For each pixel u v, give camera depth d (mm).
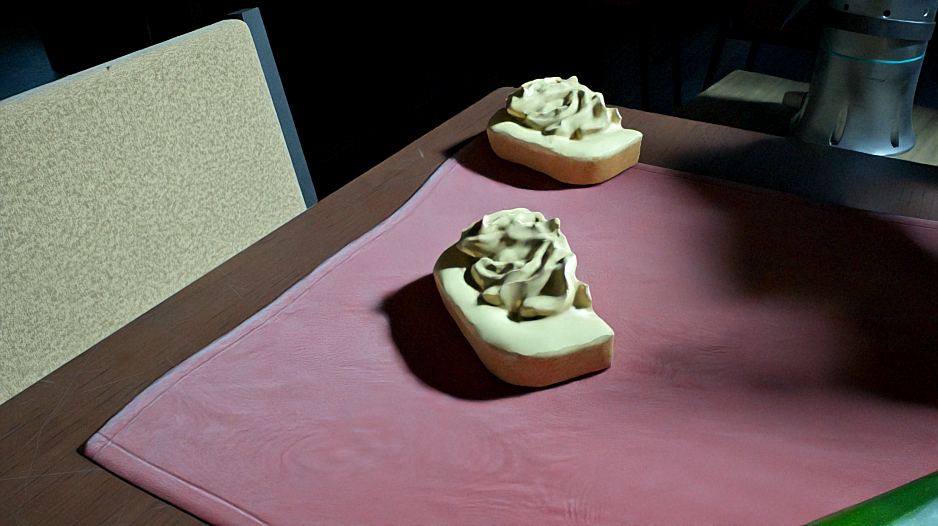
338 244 524
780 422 368
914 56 918
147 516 338
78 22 2955
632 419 374
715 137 641
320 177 2286
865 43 914
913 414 368
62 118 525
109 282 567
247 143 660
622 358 412
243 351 430
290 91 2732
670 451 356
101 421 389
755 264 481
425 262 499
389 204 568
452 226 536
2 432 385
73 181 536
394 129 2561
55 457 369
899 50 908
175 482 352
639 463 351
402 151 645
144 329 453
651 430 367
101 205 555
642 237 513
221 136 636
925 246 489
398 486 346
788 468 344
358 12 2820
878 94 938
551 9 2234
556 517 328
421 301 463
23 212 510
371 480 349
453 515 331
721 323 433
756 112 1104
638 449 358
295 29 2580
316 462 359
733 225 521
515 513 330
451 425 376
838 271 471
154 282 599
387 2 2943
